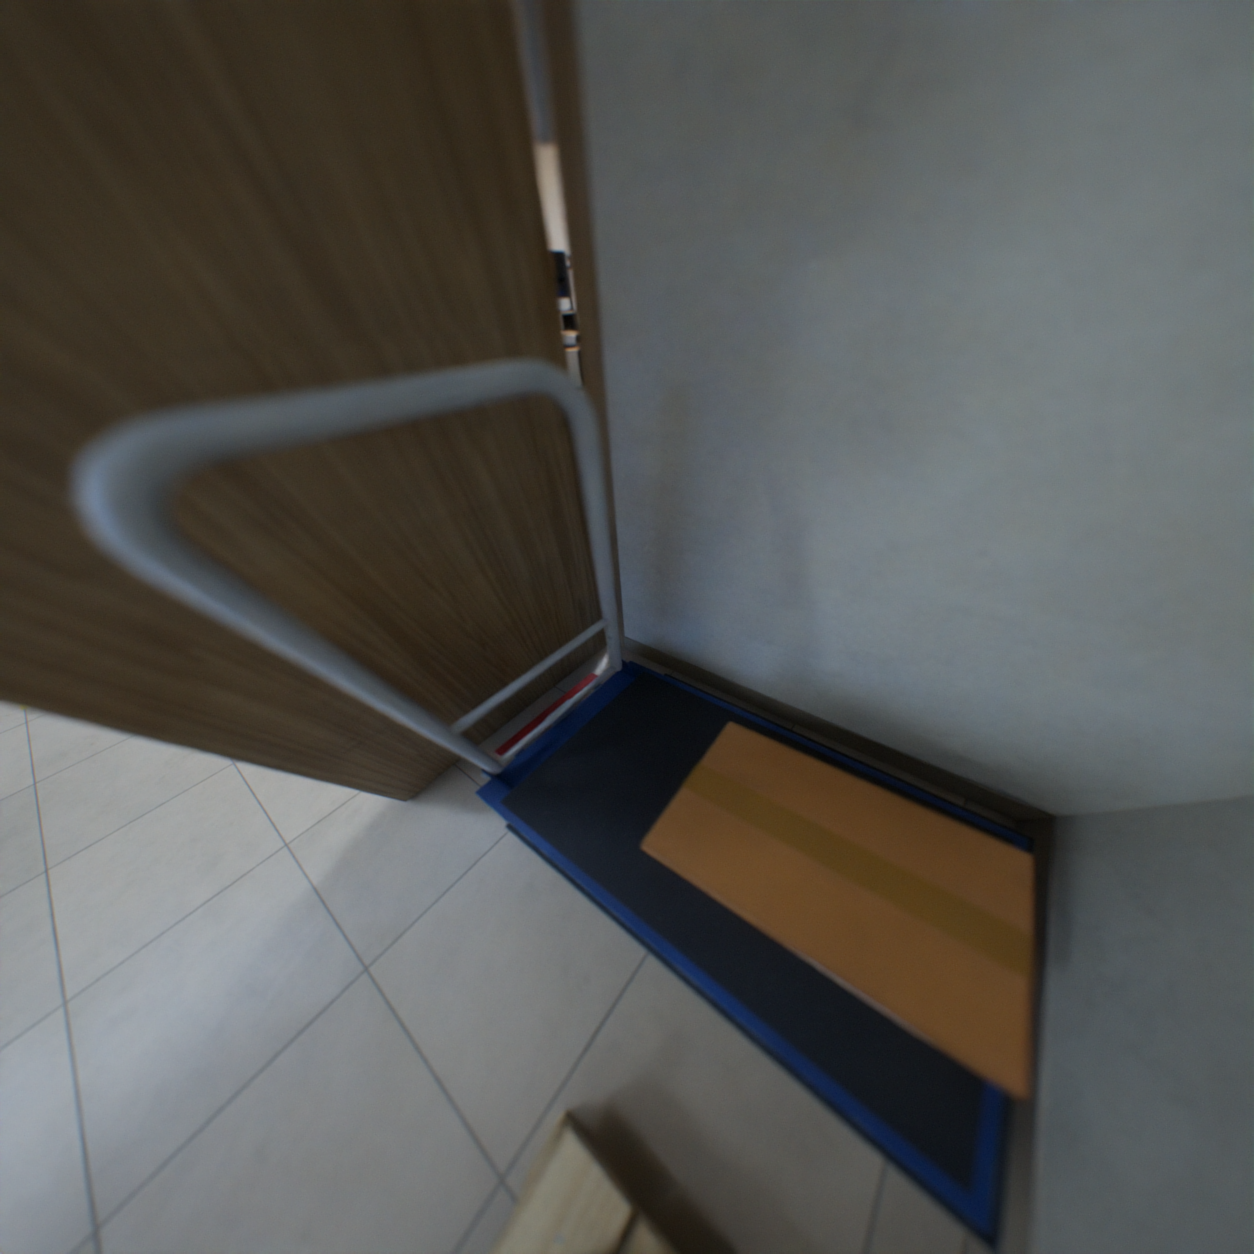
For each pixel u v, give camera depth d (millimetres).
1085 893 495
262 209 243
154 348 242
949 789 707
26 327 208
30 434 225
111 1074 501
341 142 251
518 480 512
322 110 239
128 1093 487
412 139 274
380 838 713
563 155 331
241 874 680
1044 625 400
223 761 868
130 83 193
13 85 174
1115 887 470
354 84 242
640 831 565
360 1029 519
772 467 436
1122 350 246
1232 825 411
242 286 254
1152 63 182
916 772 725
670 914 485
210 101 211
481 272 350
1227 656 334
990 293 259
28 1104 486
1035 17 188
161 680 344
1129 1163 324
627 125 295
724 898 390
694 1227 392
